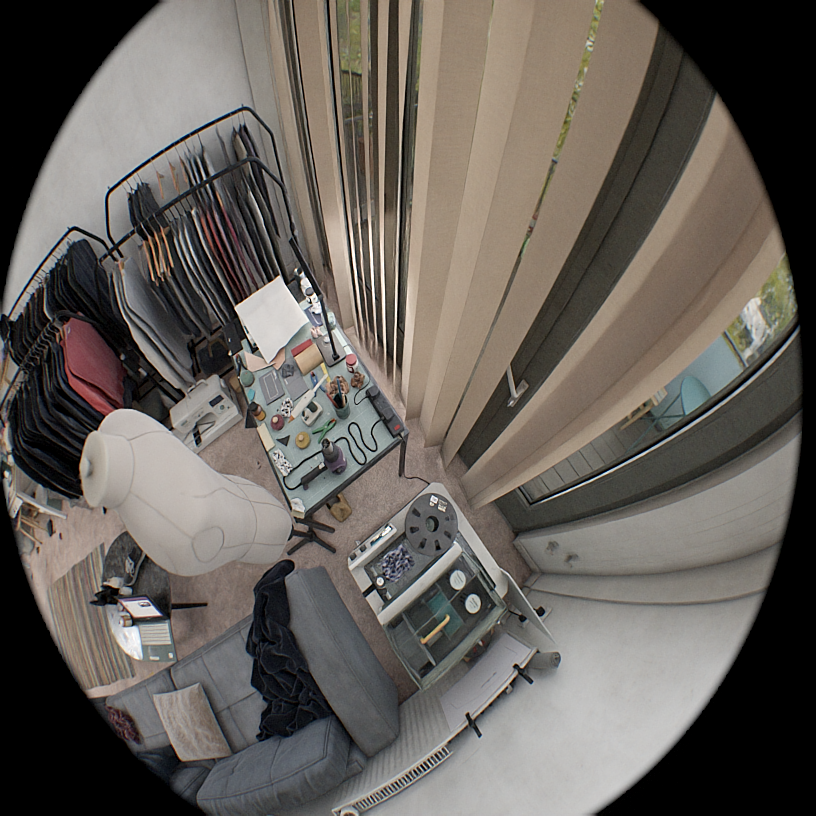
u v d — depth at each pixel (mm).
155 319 1289
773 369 244
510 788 418
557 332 797
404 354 1620
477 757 622
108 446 325
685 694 254
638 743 263
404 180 1125
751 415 320
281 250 2427
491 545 1690
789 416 213
